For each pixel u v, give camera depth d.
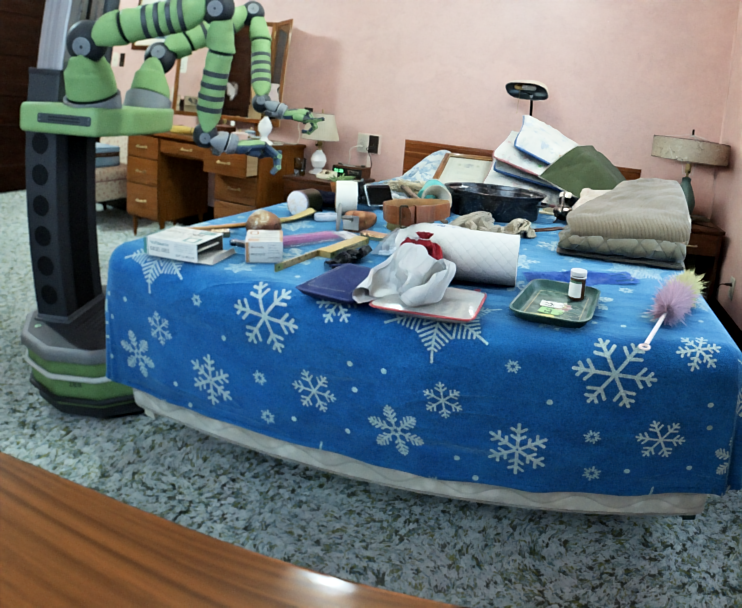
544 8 2.745
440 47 2.690
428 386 0.782
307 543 0.747
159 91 1.084
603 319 0.942
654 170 2.924
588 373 0.817
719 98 2.928
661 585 0.875
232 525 0.701
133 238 2.049
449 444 0.797
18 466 0.096
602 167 2.264
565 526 1.026
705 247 2.525
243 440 0.766
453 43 2.698
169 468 0.763
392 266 0.819
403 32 2.650
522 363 0.801
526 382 0.804
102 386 0.766
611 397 0.825
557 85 2.802
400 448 0.784
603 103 2.846
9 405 0.610
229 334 0.721
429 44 2.680
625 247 1.387
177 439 0.868
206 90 0.970
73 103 0.708
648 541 1.018
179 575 0.101
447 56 2.702
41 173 0.735
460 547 0.887
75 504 0.100
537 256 1.353
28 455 0.529
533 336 0.826
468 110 2.751
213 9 0.907
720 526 1.090
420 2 2.644
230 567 0.117
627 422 0.834
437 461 0.793
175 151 2.057
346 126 2.660
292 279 0.808
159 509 0.633
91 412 0.740
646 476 0.845
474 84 2.740
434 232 0.985
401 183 1.803
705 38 2.880
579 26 2.781
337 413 0.766
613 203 1.612
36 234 0.734
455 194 1.728
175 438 0.869
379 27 2.626
